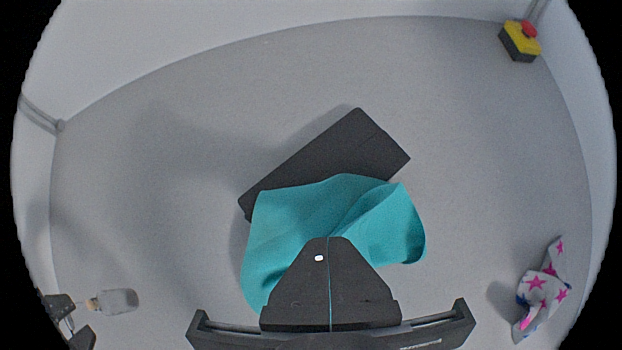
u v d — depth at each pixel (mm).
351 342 82
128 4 228
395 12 362
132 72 368
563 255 221
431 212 282
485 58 336
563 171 269
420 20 365
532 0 258
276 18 351
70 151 369
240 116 338
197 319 107
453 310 106
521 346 201
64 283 286
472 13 350
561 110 298
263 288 269
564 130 287
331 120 324
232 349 96
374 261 266
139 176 329
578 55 199
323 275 142
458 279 255
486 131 302
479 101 315
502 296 238
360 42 357
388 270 269
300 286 134
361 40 358
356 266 148
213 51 380
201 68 372
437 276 260
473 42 347
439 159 298
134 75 378
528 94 312
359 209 265
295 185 280
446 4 336
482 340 223
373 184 269
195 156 328
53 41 174
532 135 293
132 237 304
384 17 371
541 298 205
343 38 362
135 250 298
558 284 170
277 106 337
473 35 351
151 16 271
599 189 206
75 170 352
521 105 308
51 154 372
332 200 258
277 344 95
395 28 362
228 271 283
